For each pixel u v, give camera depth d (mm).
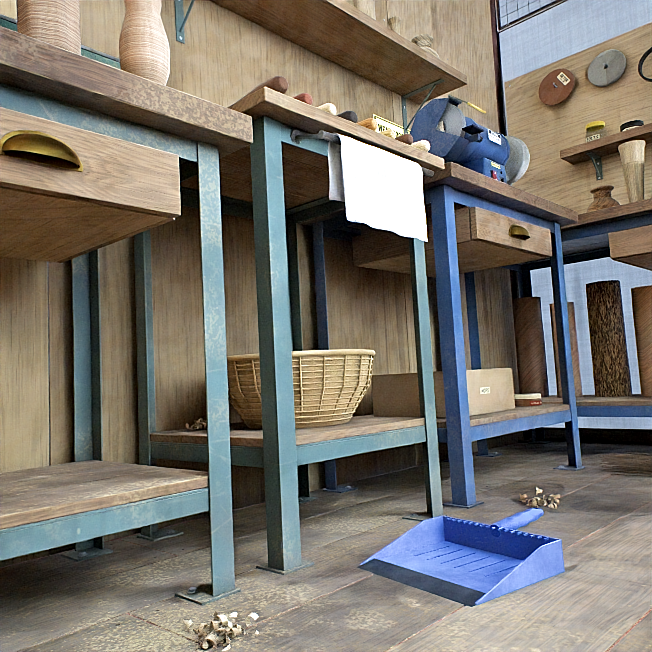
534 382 2435
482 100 2702
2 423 1168
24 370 1206
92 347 1269
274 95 1037
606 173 2475
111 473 1022
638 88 2405
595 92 2516
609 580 904
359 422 1309
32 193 779
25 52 743
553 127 2630
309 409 1207
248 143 992
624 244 1934
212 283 960
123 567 1096
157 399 1406
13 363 1192
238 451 1103
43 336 1238
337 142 1096
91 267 1282
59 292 1270
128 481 922
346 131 1168
